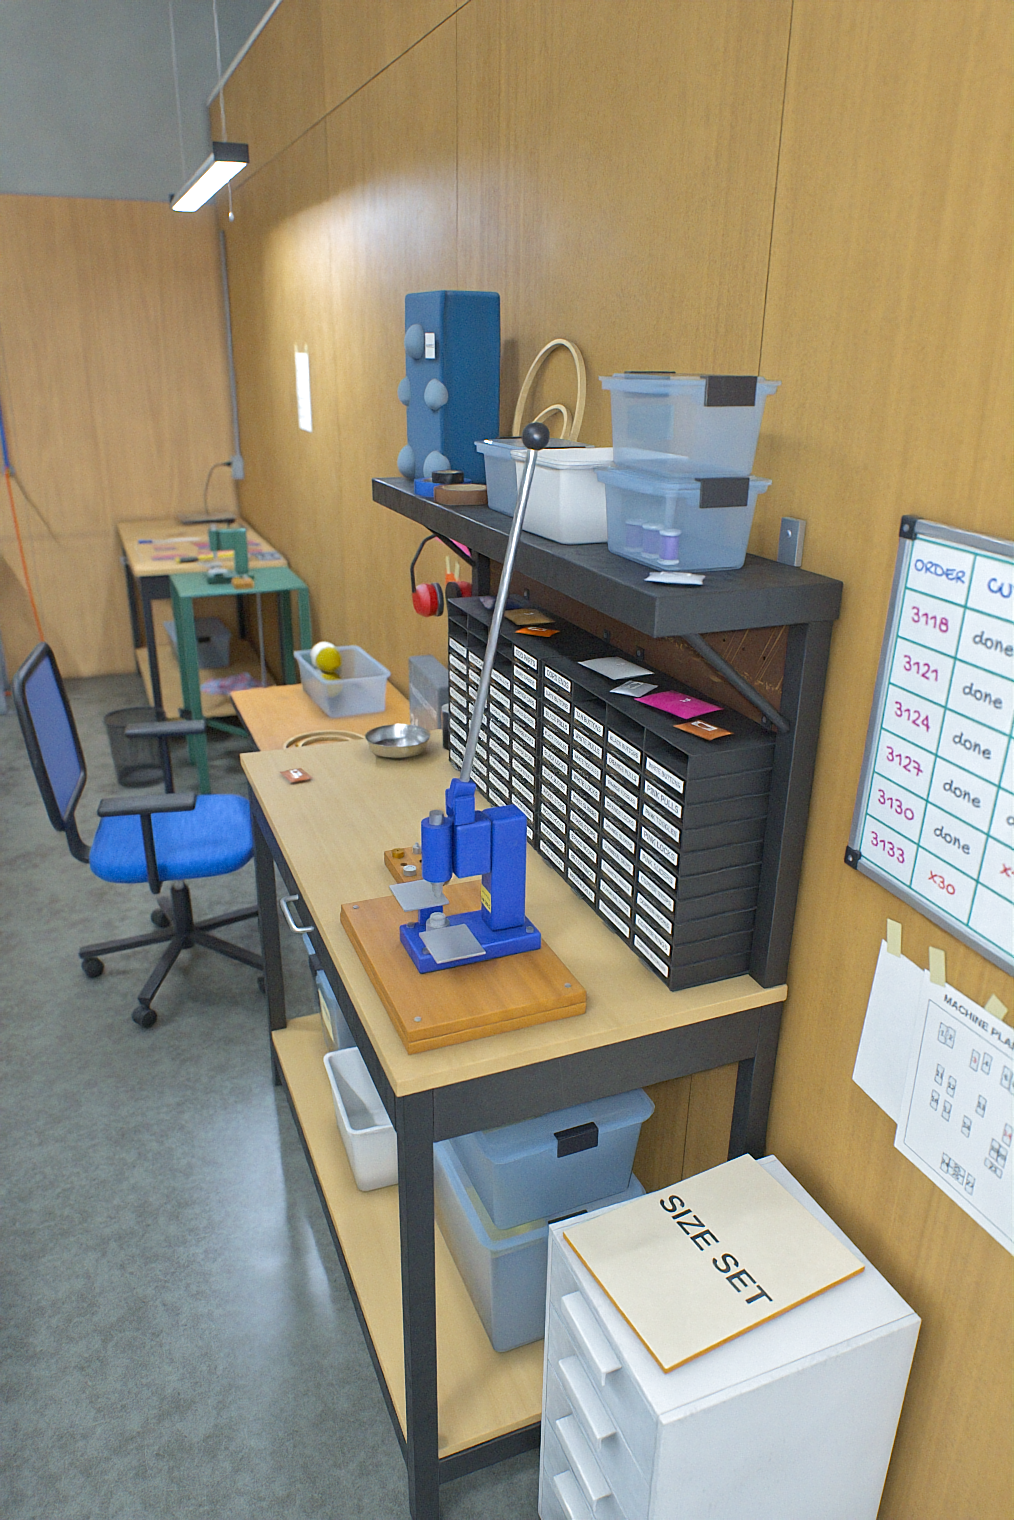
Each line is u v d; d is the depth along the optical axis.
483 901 1.558
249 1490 1.732
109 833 2.986
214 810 3.150
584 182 1.814
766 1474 1.325
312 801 2.145
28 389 5.347
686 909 1.481
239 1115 2.583
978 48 1.042
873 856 1.335
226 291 5.329
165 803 2.667
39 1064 2.755
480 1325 1.839
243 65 4.318
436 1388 1.567
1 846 3.944
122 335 5.422
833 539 1.340
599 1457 1.408
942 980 1.257
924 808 1.241
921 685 1.220
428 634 2.972
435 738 2.497
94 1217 2.274
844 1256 1.413
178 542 5.141
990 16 1.024
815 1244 1.432
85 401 5.464
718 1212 1.484
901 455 1.212
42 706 2.806
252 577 4.305
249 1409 1.866
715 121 1.452
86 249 5.230
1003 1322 1.237
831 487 1.331
